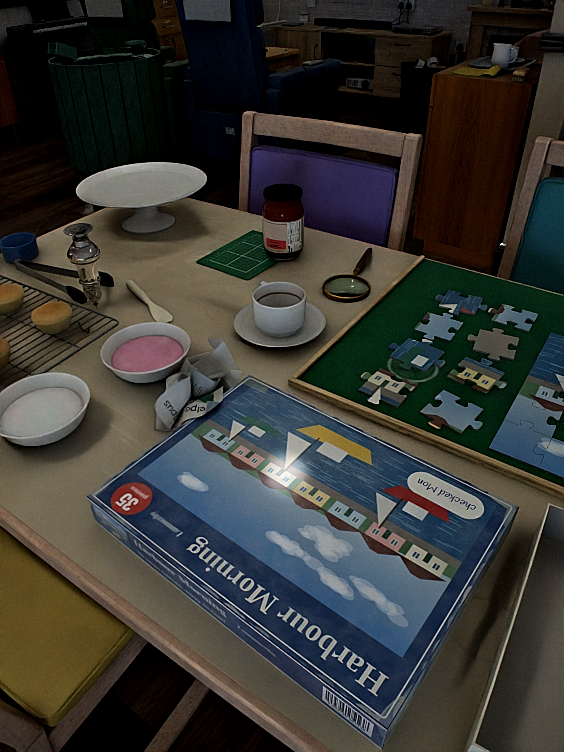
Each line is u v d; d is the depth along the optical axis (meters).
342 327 0.904
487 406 0.738
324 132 1.244
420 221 2.678
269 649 0.471
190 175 1.253
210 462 0.618
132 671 1.202
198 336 0.893
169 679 1.188
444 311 0.925
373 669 0.438
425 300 0.954
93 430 0.727
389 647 0.452
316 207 1.302
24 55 4.616
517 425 0.704
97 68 2.341
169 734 1.081
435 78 2.299
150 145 2.623
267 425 0.663
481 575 0.519
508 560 0.562
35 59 4.849
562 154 1.099
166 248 1.151
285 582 0.501
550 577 0.543
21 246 1.092
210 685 0.487
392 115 4.929
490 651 0.490
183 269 1.075
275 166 1.320
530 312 0.912
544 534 0.578
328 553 0.524
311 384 0.782
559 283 1.180
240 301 0.976
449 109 2.332
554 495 0.624
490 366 0.806
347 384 0.780
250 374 0.813
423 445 0.693
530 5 4.312
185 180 1.230
